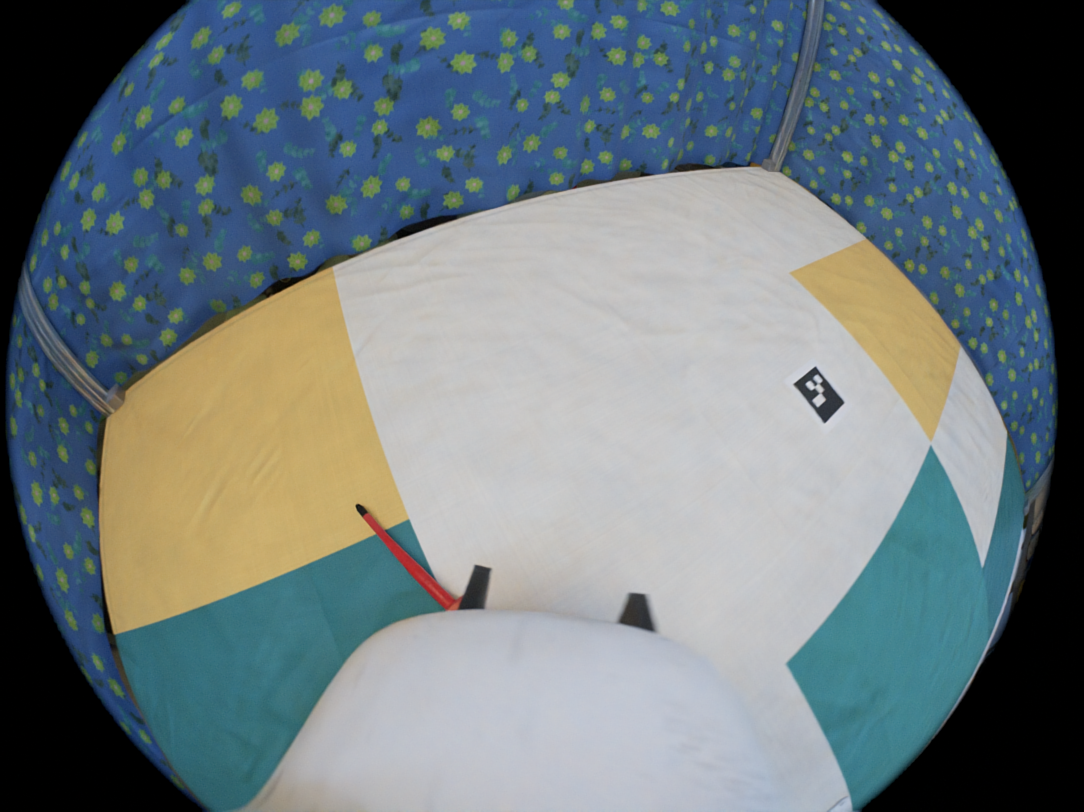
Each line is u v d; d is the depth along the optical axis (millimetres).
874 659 127
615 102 306
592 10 211
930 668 101
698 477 204
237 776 85
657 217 348
